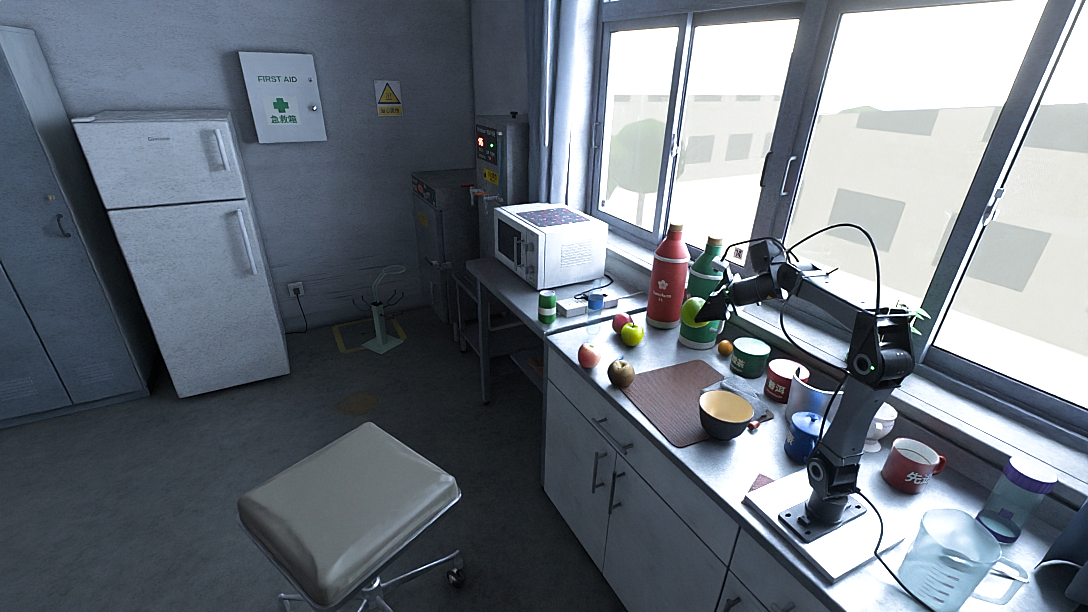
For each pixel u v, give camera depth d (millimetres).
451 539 1938
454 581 1729
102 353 2483
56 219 2192
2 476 2168
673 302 1732
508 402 2744
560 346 1652
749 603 1084
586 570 1833
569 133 2245
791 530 982
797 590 956
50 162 2121
